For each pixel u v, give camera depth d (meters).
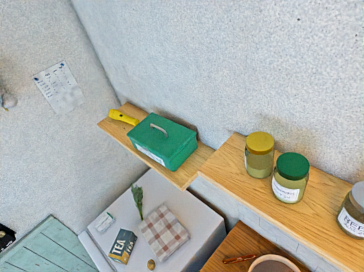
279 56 0.433
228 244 1.000
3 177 1.005
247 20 0.434
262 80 0.494
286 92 0.470
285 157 0.458
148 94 0.944
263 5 0.396
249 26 0.438
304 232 0.449
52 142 1.095
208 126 0.766
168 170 0.811
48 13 0.891
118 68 0.997
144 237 1.159
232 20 0.456
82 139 1.198
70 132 1.138
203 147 0.848
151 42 0.701
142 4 0.621
